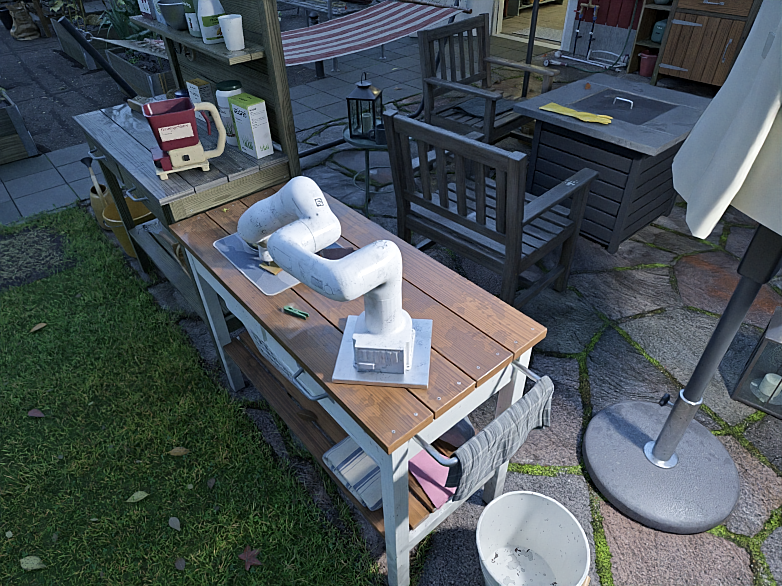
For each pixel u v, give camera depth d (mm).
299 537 1646
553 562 1525
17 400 2108
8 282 2761
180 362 2243
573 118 2586
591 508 1695
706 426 1926
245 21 1764
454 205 2440
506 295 2147
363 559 1589
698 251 2790
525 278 2405
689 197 1111
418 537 1411
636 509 1627
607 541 1608
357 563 1542
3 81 5690
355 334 1108
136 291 2659
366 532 1653
